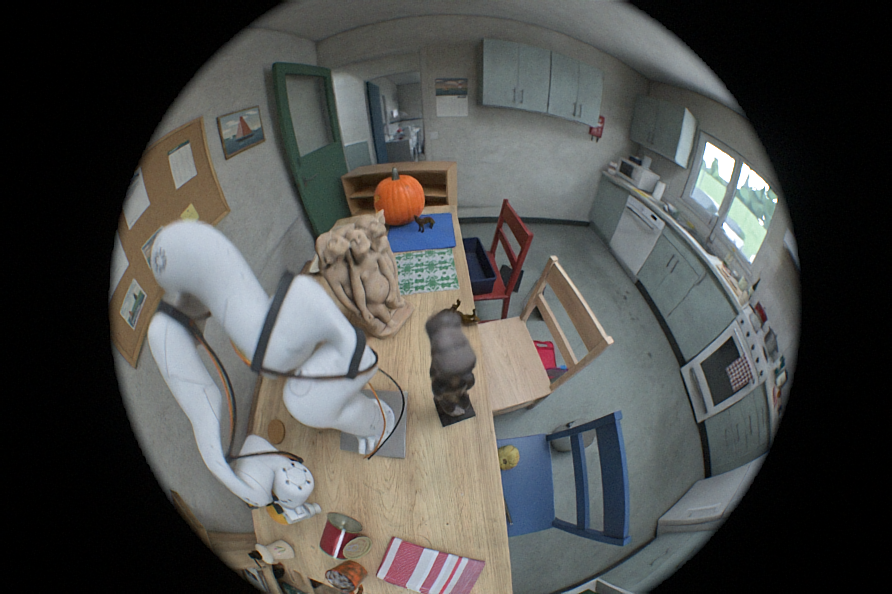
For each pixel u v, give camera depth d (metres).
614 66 0.764
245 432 0.587
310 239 1.488
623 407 1.079
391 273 0.559
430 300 0.755
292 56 0.434
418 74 3.050
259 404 0.467
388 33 0.705
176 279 0.083
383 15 0.459
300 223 1.321
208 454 0.086
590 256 2.146
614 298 1.729
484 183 2.147
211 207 0.456
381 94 2.847
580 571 0.338
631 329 1.491
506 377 0.867
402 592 0.146
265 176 0.824
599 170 1.933
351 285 0.487
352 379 0.269
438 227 1.071
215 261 0.128
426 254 0.925
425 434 0.472
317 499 0.317
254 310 0.180
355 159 2.657
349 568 0.163
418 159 5.160
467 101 1.414
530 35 0.740
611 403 1.116
